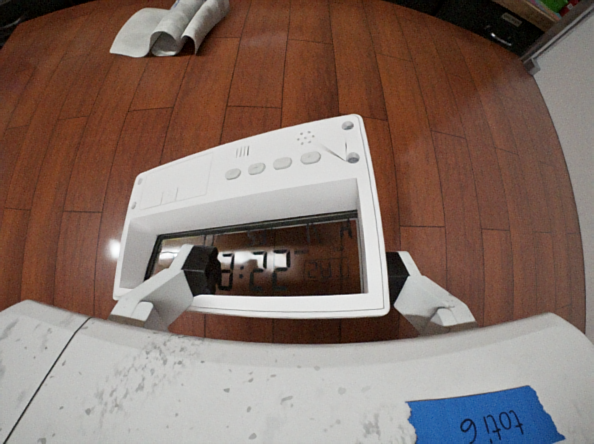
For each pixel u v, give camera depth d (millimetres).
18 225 195
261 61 269
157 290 69
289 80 267
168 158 233
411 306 81
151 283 70
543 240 270
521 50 444
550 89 326
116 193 220
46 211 204
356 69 282
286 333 213
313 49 282
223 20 281
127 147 230
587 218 275
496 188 273
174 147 236
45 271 192
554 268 264
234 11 288
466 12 391
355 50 291
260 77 264
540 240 269
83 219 210
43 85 234
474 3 361
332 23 300
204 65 261
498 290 244
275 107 257
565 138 312
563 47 270
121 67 251
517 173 286
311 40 286
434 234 248
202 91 253
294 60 275
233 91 256
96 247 206
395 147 263
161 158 232
